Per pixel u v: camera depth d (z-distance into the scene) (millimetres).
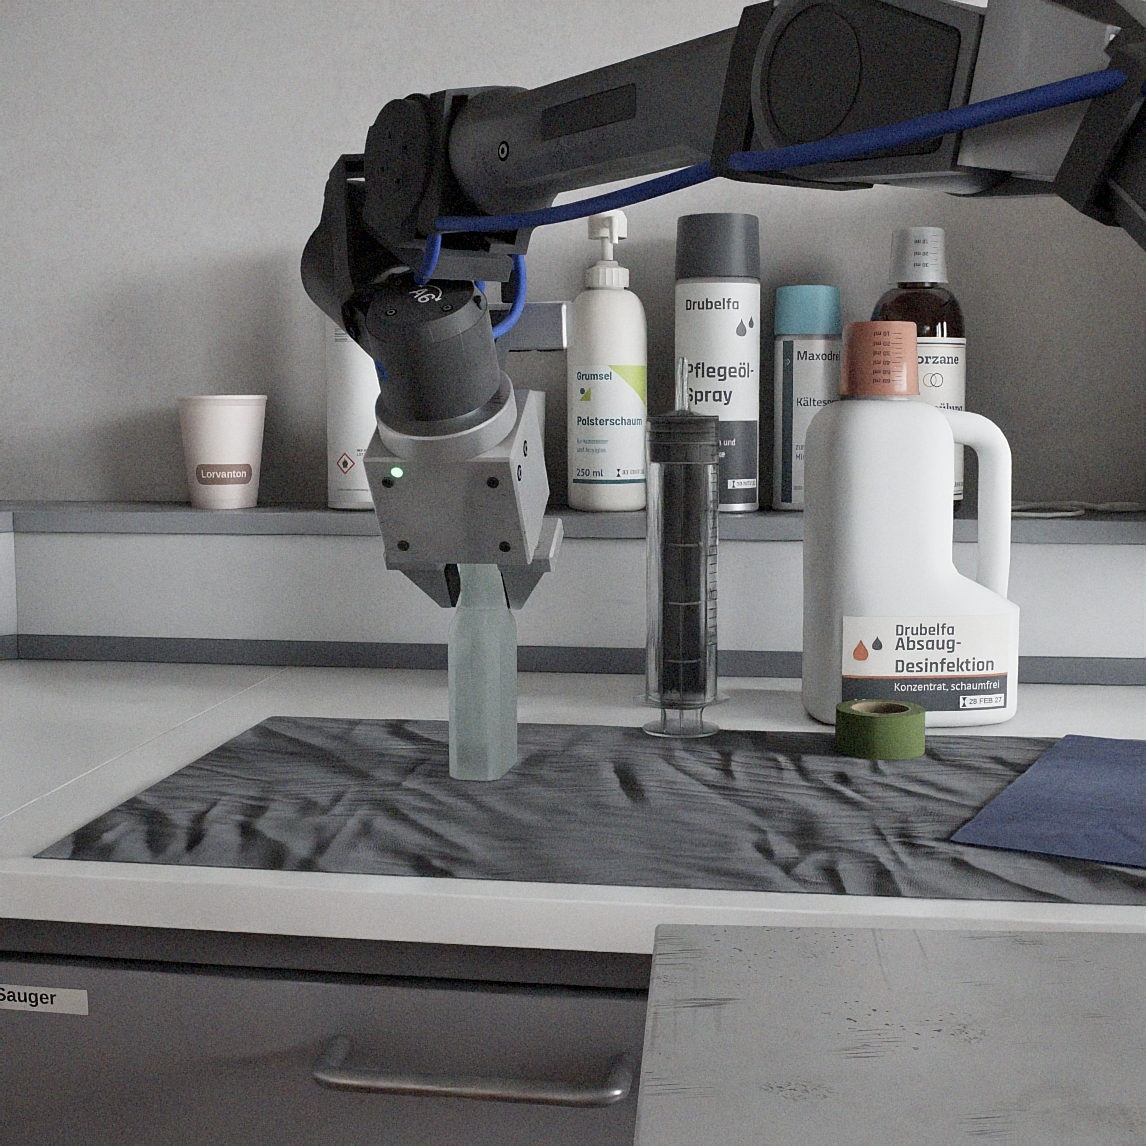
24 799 804
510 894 651
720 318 1159
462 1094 639
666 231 1251
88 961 710
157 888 670
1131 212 398
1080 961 510
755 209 1238
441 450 744
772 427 1255
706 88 529
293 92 1284
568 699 1072
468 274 709
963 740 932
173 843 722
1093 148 396
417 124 669
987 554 998
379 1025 683
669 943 531
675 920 637
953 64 419
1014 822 746
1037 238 1208
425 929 654
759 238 1240
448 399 732
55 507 1261
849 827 745
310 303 1301
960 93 419
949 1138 388
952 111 403
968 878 665
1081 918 616
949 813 769
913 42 429
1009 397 1224
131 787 830
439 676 1161
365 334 749
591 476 1184
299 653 1204
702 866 684
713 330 1160
